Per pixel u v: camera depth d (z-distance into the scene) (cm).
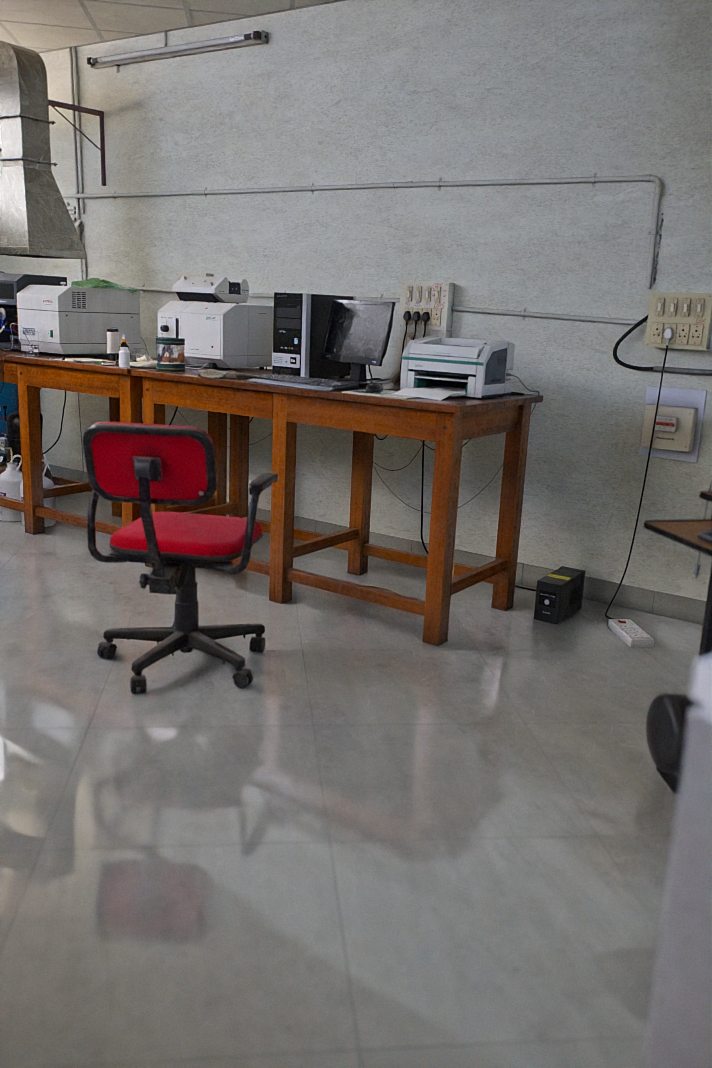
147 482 262.9
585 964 177.0
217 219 489.2
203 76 478.0
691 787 100.7
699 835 100.3
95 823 216.1
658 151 356.6
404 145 418.4
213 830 215.1
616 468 387.3
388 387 372.0
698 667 98.2
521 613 380.7
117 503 512.5
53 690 286.9
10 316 474.8
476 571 358.5
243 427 451.9
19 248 460.6
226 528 300.1
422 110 410.4
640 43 354.0
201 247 499.1
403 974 171.9
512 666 323.0
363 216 437.2
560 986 171.0
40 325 456.1
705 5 339.3
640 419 377.9
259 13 448.3
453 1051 155.1
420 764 250.5
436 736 267.3
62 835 210.9
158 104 499.0
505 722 278.6
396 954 177.1
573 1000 167.8
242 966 172.1
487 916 189.3
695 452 366.3
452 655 330.6
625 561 392.1
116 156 523.9
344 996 165.9
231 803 226.9
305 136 448.3
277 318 390.1
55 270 571.1
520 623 368.3
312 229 455.3
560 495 403.8
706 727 98.2
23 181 459.8
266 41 450.0
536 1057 154.8
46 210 468.0
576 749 263.5
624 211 367.6
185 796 229.2
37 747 250.8
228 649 298.4
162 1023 158.2
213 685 295.6
